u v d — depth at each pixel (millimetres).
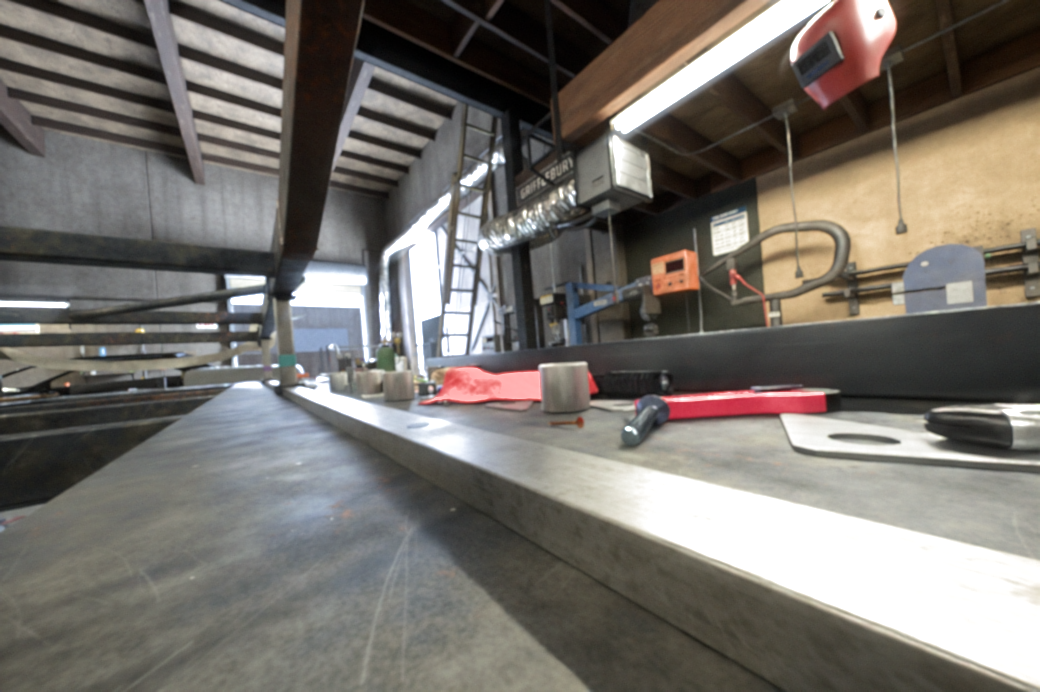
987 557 60
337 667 68
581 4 2628
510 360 722
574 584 87
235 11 5005
